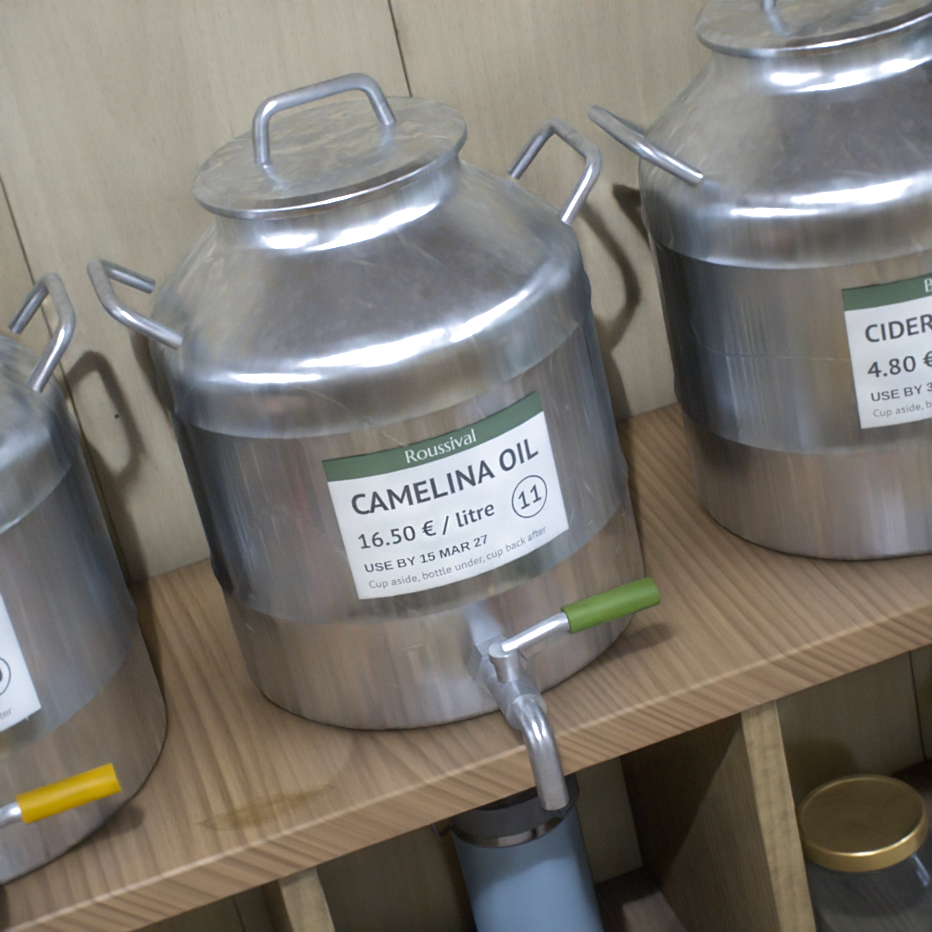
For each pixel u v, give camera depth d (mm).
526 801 1387
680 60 1433
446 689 1225
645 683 1236
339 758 1234
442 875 1629
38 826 1188
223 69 1350
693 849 1488
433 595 1198
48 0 1304
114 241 1372
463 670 1221
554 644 1236
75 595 1185
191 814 1217
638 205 1465
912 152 1193
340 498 1172
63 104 1330
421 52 1382
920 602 1250
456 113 1216
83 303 1382
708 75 1280
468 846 1410
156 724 1267
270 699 1290
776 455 1283
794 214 1201
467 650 1216
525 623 1222
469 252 1169
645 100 1437
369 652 1218
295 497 1180
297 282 1159
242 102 1362
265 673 1278
